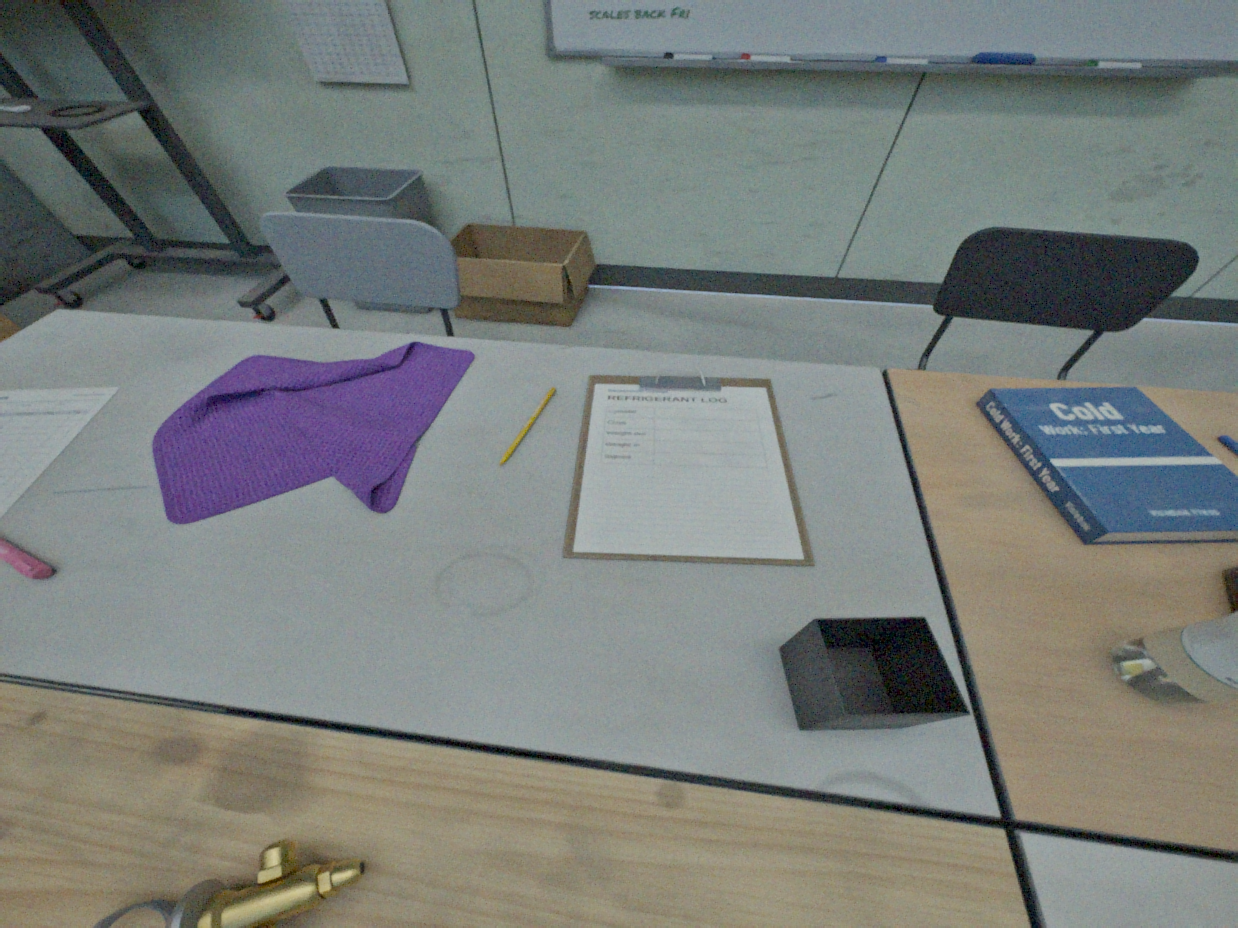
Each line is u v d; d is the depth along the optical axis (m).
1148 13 1.286
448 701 0.417
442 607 0.473
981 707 0.413
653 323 2.023
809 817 0.362
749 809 0.366
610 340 1.945
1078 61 1.377
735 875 0.341
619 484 0.567
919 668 0.372
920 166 1.660
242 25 1.566
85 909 0.331
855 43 1.408
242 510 0.550
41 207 2.213
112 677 0.431
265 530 0.532
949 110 1.522
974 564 0.501
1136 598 0.475
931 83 1.472
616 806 0.367
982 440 0.616
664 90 1.570
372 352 0.745
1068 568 0.497
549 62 1.546
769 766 0.384
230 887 0.338
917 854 0.348
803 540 0.517
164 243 2.326
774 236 1.925
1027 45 1.366
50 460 0.601
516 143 1.758
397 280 1.038
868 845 0.351
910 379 0.696
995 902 0.331
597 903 0.332
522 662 0.438
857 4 1.340
